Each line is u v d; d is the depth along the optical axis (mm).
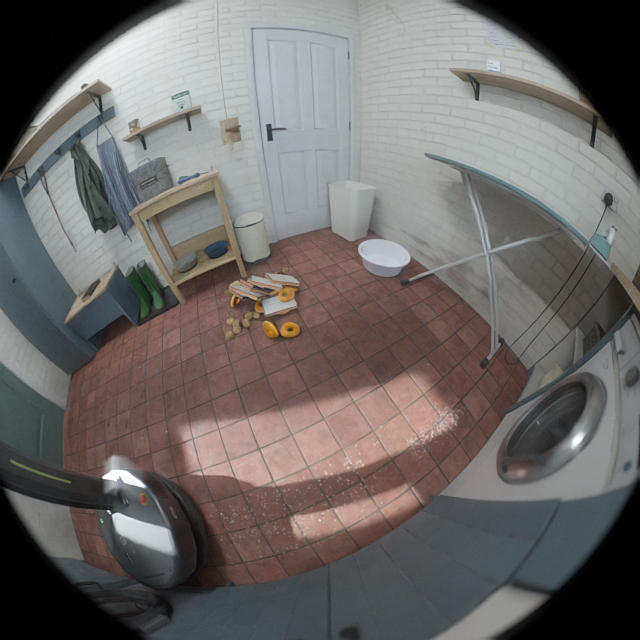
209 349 1042
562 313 519
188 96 446
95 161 391
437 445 683
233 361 991
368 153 1308
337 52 483
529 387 652
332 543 470
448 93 420
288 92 746
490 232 809
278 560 415
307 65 568
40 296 409
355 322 1120
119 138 408
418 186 1112
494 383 819
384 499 574
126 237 954
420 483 594
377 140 1137
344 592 185
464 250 1046
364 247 1437
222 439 744
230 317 1183
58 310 614
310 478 651
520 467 250
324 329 1098
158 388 880
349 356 989
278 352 1018
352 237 1659
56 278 586
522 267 700
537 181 373
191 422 780
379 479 630
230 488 608
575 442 125
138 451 641
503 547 89
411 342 1022
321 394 875
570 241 350
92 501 173
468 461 607
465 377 865
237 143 943
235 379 929
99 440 612
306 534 499
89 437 599
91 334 919
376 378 911
